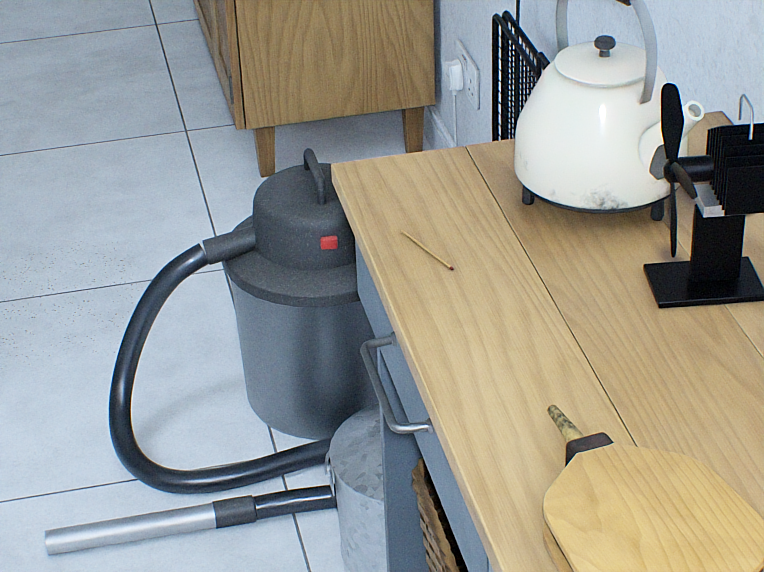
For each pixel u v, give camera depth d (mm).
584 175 1793
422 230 1849
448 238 1833
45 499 2746
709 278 1728
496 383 1609
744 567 1332
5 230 3469
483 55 3191
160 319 3175
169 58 4134
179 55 4146
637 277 1756
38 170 3679
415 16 3472
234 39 3412
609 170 1786
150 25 4304
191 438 2867
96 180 3633
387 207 1893
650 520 1383
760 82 1951
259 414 2889
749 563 1336
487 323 1694
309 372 2768
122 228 3460
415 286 1756
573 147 1789
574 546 1360
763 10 1913
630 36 2365
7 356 3090
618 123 1778
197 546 2638
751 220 1843
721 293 1711
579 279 1756
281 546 2631
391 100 3559
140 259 3356
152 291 2768
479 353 1651
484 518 1447
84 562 2616
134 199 3558
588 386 1600
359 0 3426
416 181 1941
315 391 2789
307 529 2663
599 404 1576
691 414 1558
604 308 1709
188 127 3824
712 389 1589
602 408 1571
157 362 3058
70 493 2756
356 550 2419
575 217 1861
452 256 1802
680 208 1870
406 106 3574
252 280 2714
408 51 3509
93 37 4253
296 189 2727
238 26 3398
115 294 3252
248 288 2719
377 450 2386
